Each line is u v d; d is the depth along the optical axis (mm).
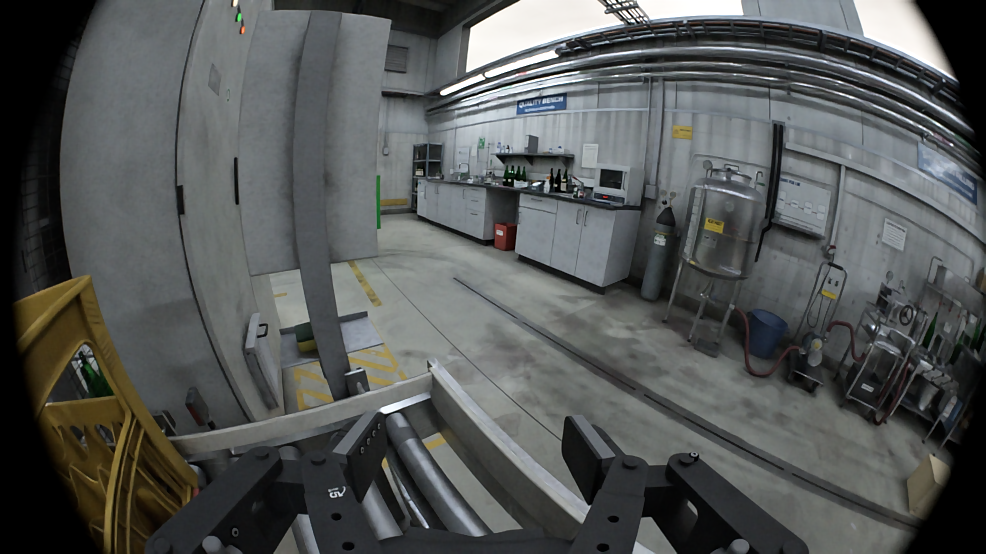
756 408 1137
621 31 2183
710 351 1712
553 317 2226
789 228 1605
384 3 4261
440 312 2158
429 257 3448
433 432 555
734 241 1563
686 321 2253
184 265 340
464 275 2958
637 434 1112
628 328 2110
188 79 223
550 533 300
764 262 1849
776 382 1319
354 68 333
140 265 252
